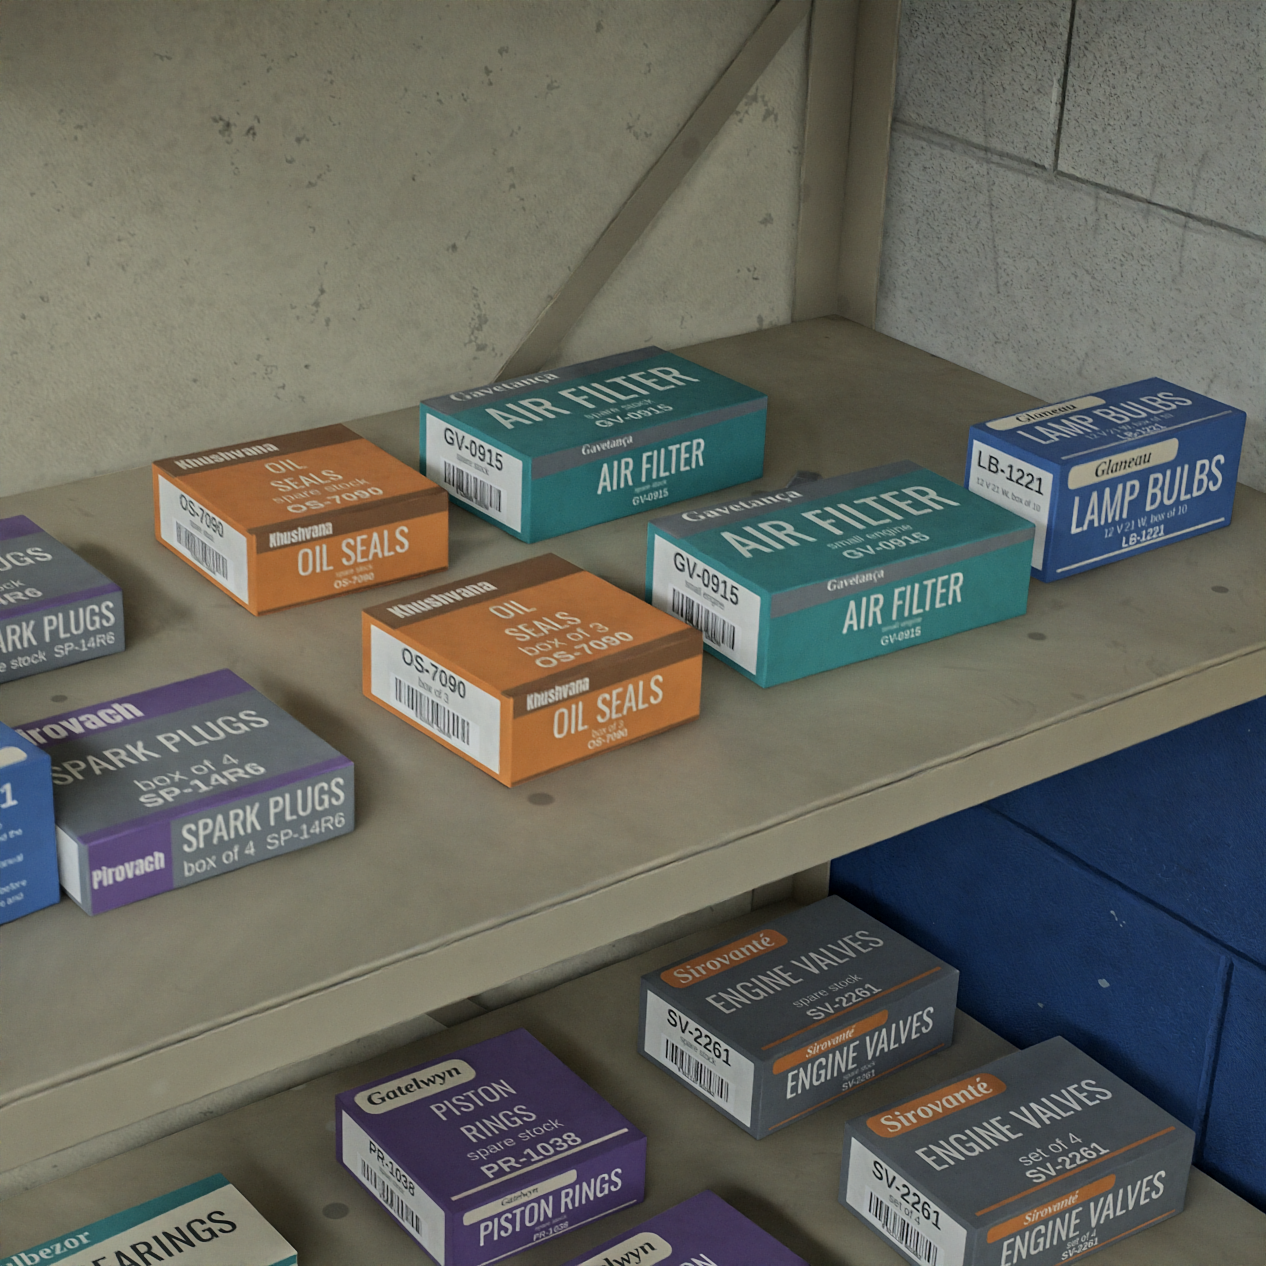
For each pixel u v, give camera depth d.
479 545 1.217
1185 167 1.369
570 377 1.299
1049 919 1.598
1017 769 1.078
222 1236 1.318
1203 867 1.481
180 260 1.291
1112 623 1.166
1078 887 1.570
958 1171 1.375
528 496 1.209
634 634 1.044
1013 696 1.096
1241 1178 1.517
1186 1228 1.426
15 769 0.884
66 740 0.965
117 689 1.069
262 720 0.985
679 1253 1.320
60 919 0.909
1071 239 1.447
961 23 1.475
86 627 1.084
